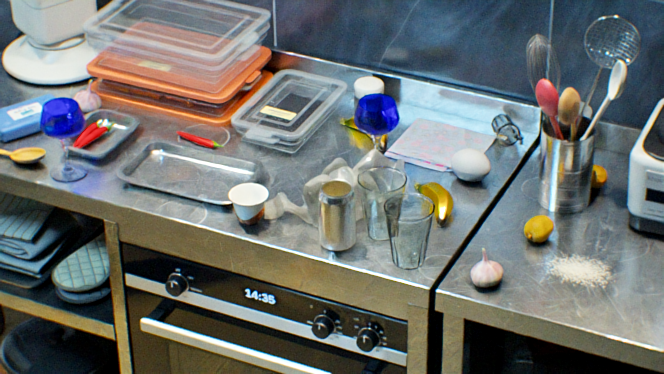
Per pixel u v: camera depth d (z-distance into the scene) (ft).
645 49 10.111
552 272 9.404
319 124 10.836
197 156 10.460
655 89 10.223
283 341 10.040
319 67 11.216
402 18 10.790
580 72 10.401
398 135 10.706
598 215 9.892
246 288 9.944
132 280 10.355
